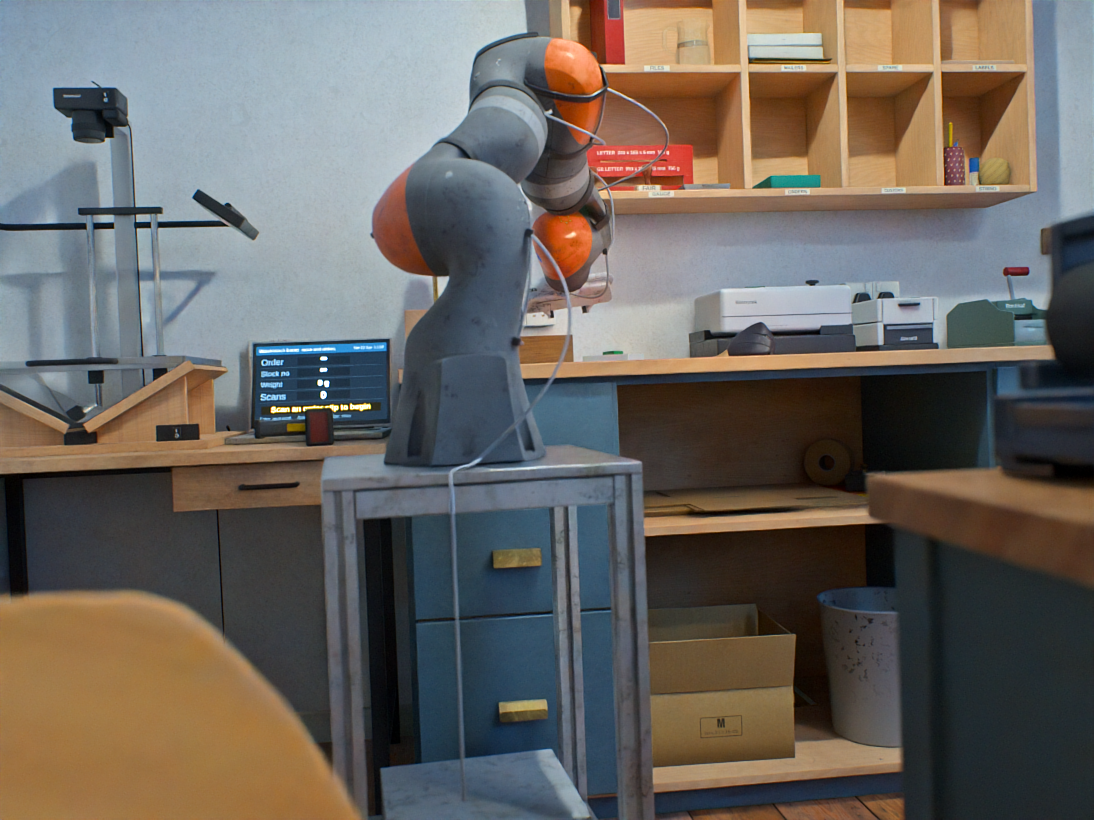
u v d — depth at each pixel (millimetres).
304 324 2458
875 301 2349
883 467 2492
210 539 2443
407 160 2479
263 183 2440
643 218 2551
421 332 1444
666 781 1957
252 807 539
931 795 745
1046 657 612
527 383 1905
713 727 2036
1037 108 2668
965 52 2633
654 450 2546
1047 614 609
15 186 2374
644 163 2480
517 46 1720
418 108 2479
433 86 2483
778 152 2580
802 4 2577
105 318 2404
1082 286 697
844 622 2103
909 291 2637
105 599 514
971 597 696
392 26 2468
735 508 2029
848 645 2103
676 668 2012
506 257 1424
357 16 2458
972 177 2580
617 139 2531
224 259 2433
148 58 2403
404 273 2484
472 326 1421
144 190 2408
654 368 1900
